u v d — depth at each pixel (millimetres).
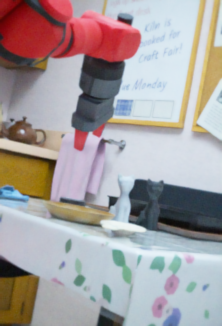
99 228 999
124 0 2317
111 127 2267
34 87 2765
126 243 831
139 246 824
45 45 829
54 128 2571
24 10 793
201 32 1976
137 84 2168
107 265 798
